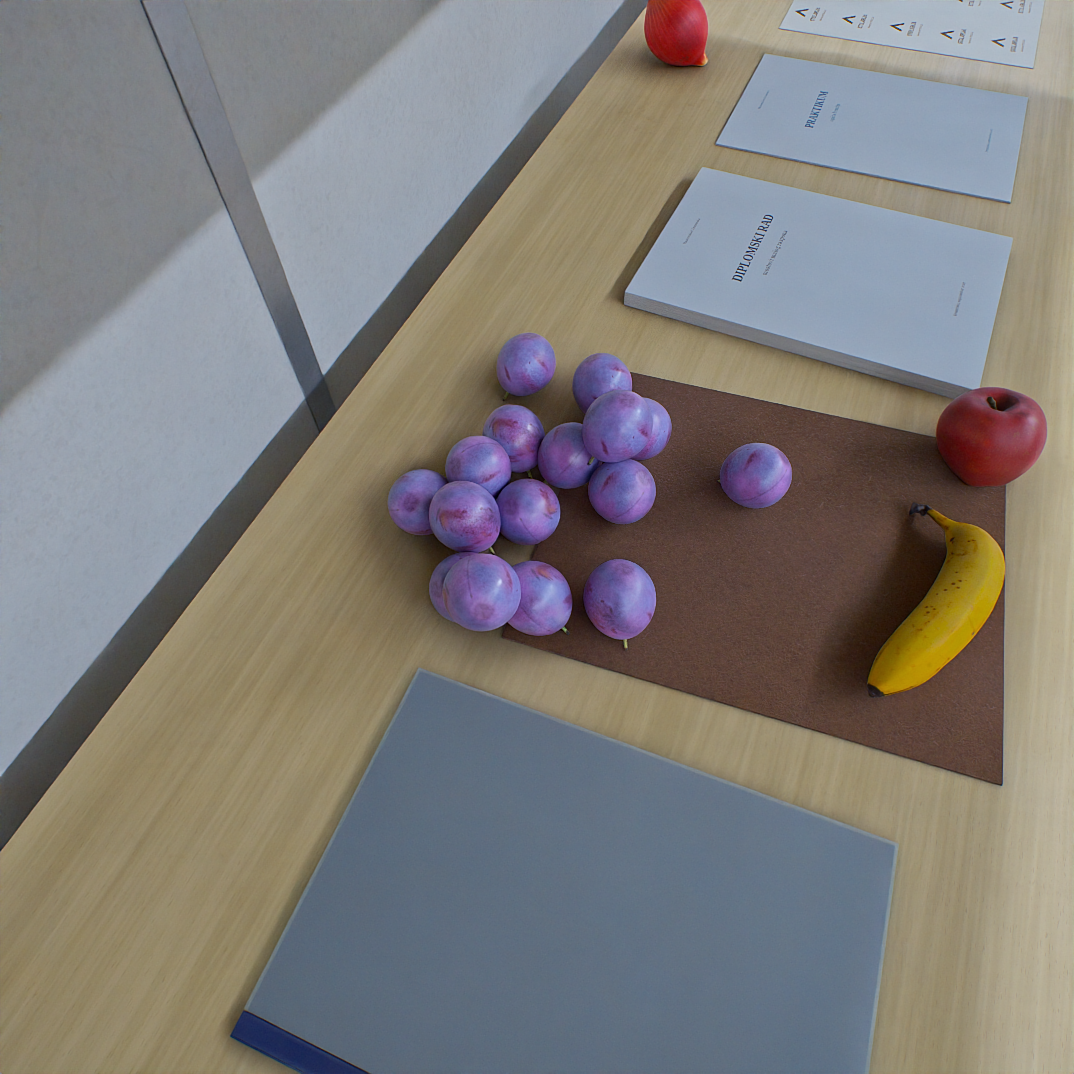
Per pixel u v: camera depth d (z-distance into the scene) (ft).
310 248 2.126
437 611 1.617
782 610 1.665
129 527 1.834
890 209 2.447
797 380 2.049
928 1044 1.236
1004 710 1.536
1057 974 1.284
